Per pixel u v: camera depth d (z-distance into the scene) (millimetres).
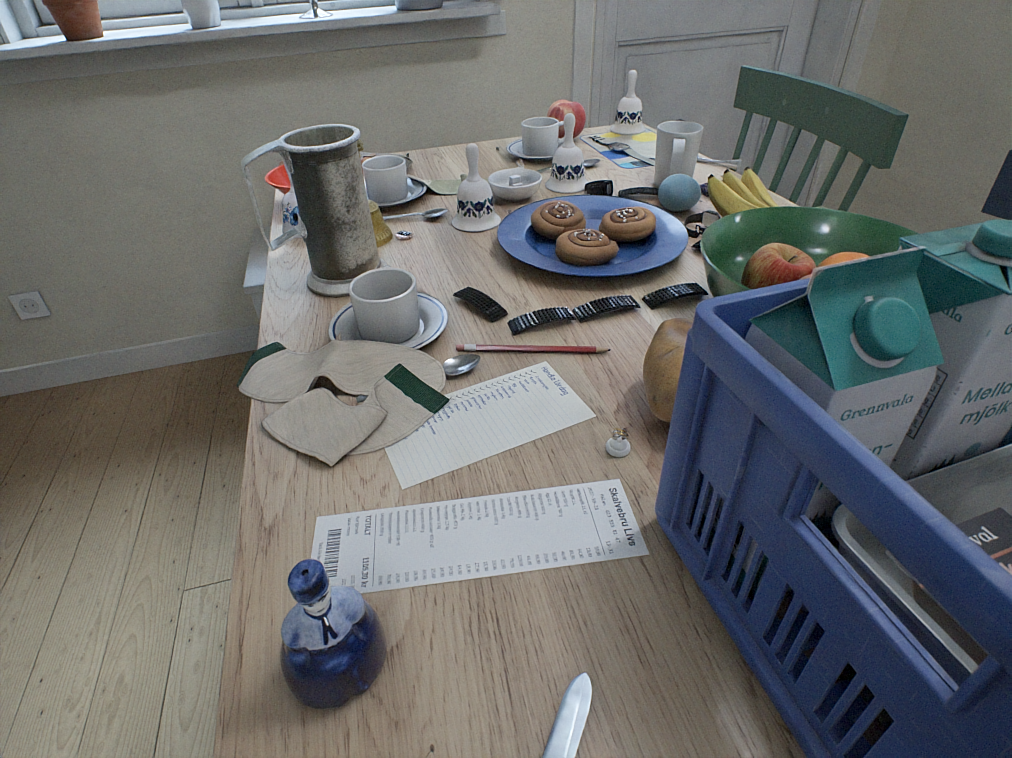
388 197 1014
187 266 1781
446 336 685
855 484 243
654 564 428
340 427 545
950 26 1800
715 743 333
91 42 1319
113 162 1571
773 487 309
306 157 674
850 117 954
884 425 307
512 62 1696
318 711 357
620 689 359
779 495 305
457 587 421
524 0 1612
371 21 1442
